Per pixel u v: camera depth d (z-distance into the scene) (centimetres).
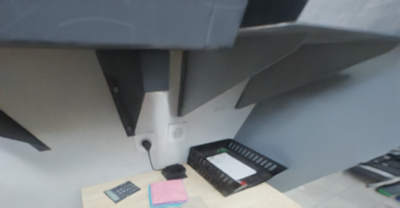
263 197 47.9
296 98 35.1
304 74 26.4
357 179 153.7
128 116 30.4
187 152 55.9
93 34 5.6
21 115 23.5
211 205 45.1
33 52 17.9
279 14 9.3
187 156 58.9
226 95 36.8
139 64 9.4
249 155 51.6
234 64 18.2
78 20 5.2
